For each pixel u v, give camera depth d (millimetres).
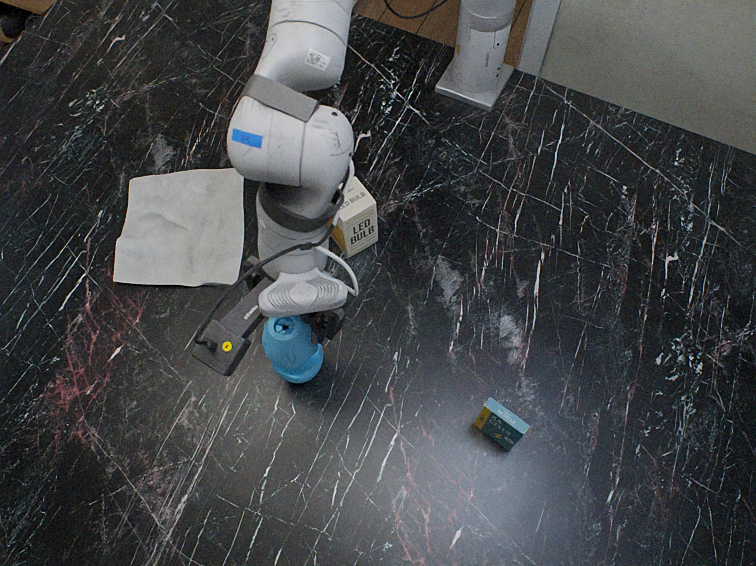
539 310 949
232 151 488
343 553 795
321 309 619
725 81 1415
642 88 1529
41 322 949
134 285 977
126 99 1159
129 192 1055
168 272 970
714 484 828
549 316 944
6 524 814
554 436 860
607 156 1084
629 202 1039
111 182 1070
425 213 1033
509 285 969
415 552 794
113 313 955
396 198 1048
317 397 890
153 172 1079
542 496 824
